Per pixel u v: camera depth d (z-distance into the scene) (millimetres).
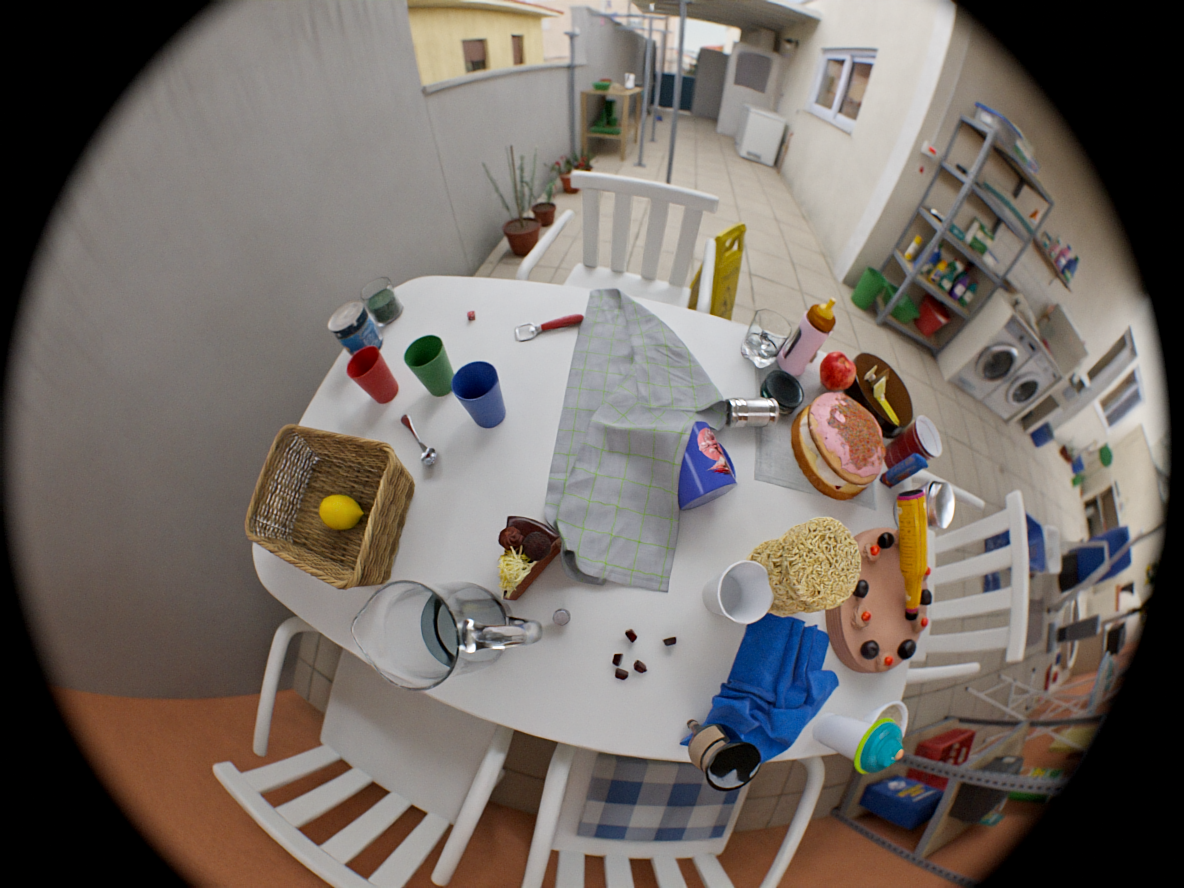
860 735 235
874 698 336
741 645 406
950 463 1288
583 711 375
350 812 402
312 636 978
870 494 497
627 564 460
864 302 1742
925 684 793
